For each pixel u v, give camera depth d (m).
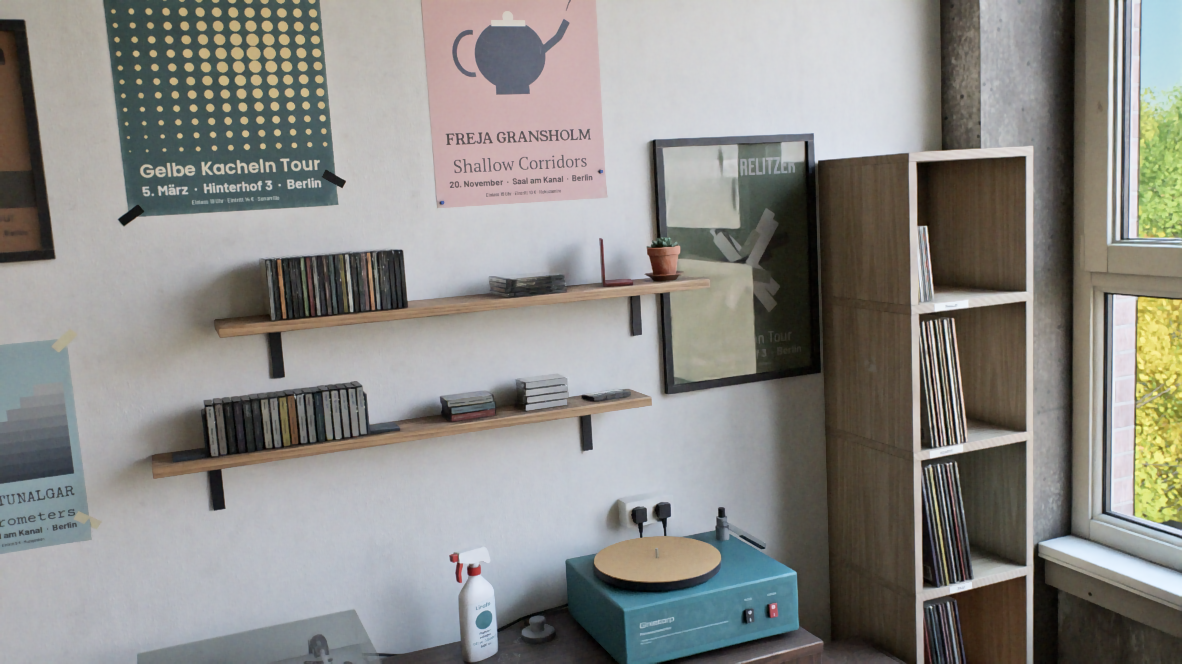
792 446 2.796
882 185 2.497
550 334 2.491
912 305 2.450
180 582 2.221
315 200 2.246
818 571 2.873
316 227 2.254
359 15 2.242
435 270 2.366
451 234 2.371
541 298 2.293
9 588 2.094
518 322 2.456
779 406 2.766
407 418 2.376
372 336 2.326
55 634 2.136
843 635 2.851
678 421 2.652
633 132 2.520
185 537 2.216
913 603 2.557
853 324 2.660
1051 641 3.041
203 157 2.150
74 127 2.054
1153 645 2.744
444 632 2.466
